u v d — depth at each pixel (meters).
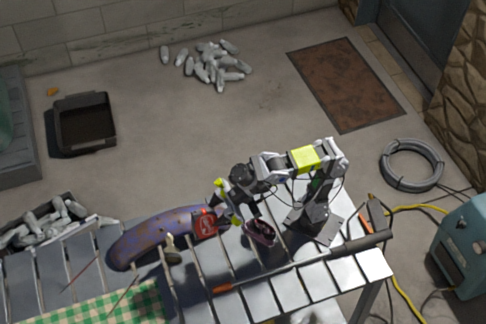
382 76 3.502
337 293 1.791
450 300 2.608
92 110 3.286
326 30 3.765
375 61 3.585
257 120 3.273
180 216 1.828
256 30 3.759
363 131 3.228
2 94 2.922
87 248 1.882
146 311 1.749
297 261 1.834
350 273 1.833
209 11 3.577
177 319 1.735
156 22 3.497
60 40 3.352
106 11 3.311
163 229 1.803
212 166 3.068
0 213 2.876
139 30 3.498
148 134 3.203
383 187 2.992
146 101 3.358
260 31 3.753
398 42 3.598
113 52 3.558
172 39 3.642
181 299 1.775
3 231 2.759
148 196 2.946
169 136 3.195
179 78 3.478
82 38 3.396
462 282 2.498
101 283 1.806
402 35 3.531
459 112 2.927
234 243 1.897
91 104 3.308
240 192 1.610
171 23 3.544
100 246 1.887
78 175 3.025
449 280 2.608
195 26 3.630
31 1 3.094
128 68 3.529
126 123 3.252
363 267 1.847
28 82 3.447
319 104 3.352
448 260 2.537
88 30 3.367
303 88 3.434
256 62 3.571
